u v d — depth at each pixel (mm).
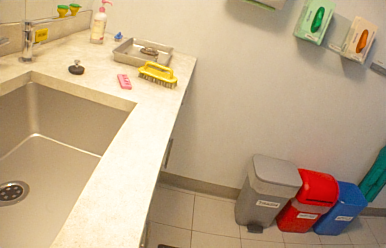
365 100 1463
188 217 1427
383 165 1657
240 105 1412
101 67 775
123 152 466
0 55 578
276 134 1514
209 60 1287
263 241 1438
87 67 736
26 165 559
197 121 1435
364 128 1555
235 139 1506
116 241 292
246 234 1453
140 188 402
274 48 1285
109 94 643
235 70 1322
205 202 1594
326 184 1450
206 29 1217
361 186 1755
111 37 1114
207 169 1590
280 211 1614
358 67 1364
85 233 280
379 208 1970
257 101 1409
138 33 1192
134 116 595
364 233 1748
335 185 1470
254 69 1327
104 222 311
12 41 608
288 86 1384
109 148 459
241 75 1336
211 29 1219
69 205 524
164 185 1597
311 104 1444
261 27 1233
